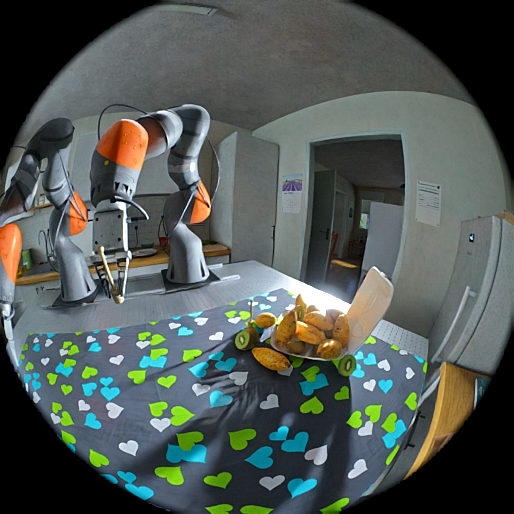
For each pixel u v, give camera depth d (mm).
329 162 3097
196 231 1976
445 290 599
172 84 822
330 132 1184
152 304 592
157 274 851
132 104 906
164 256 1305
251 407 254
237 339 441
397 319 932
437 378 214
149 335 422
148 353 352
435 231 660
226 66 713
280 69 745
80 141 627
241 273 1007
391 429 118
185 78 785
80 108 459
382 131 802
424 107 393
